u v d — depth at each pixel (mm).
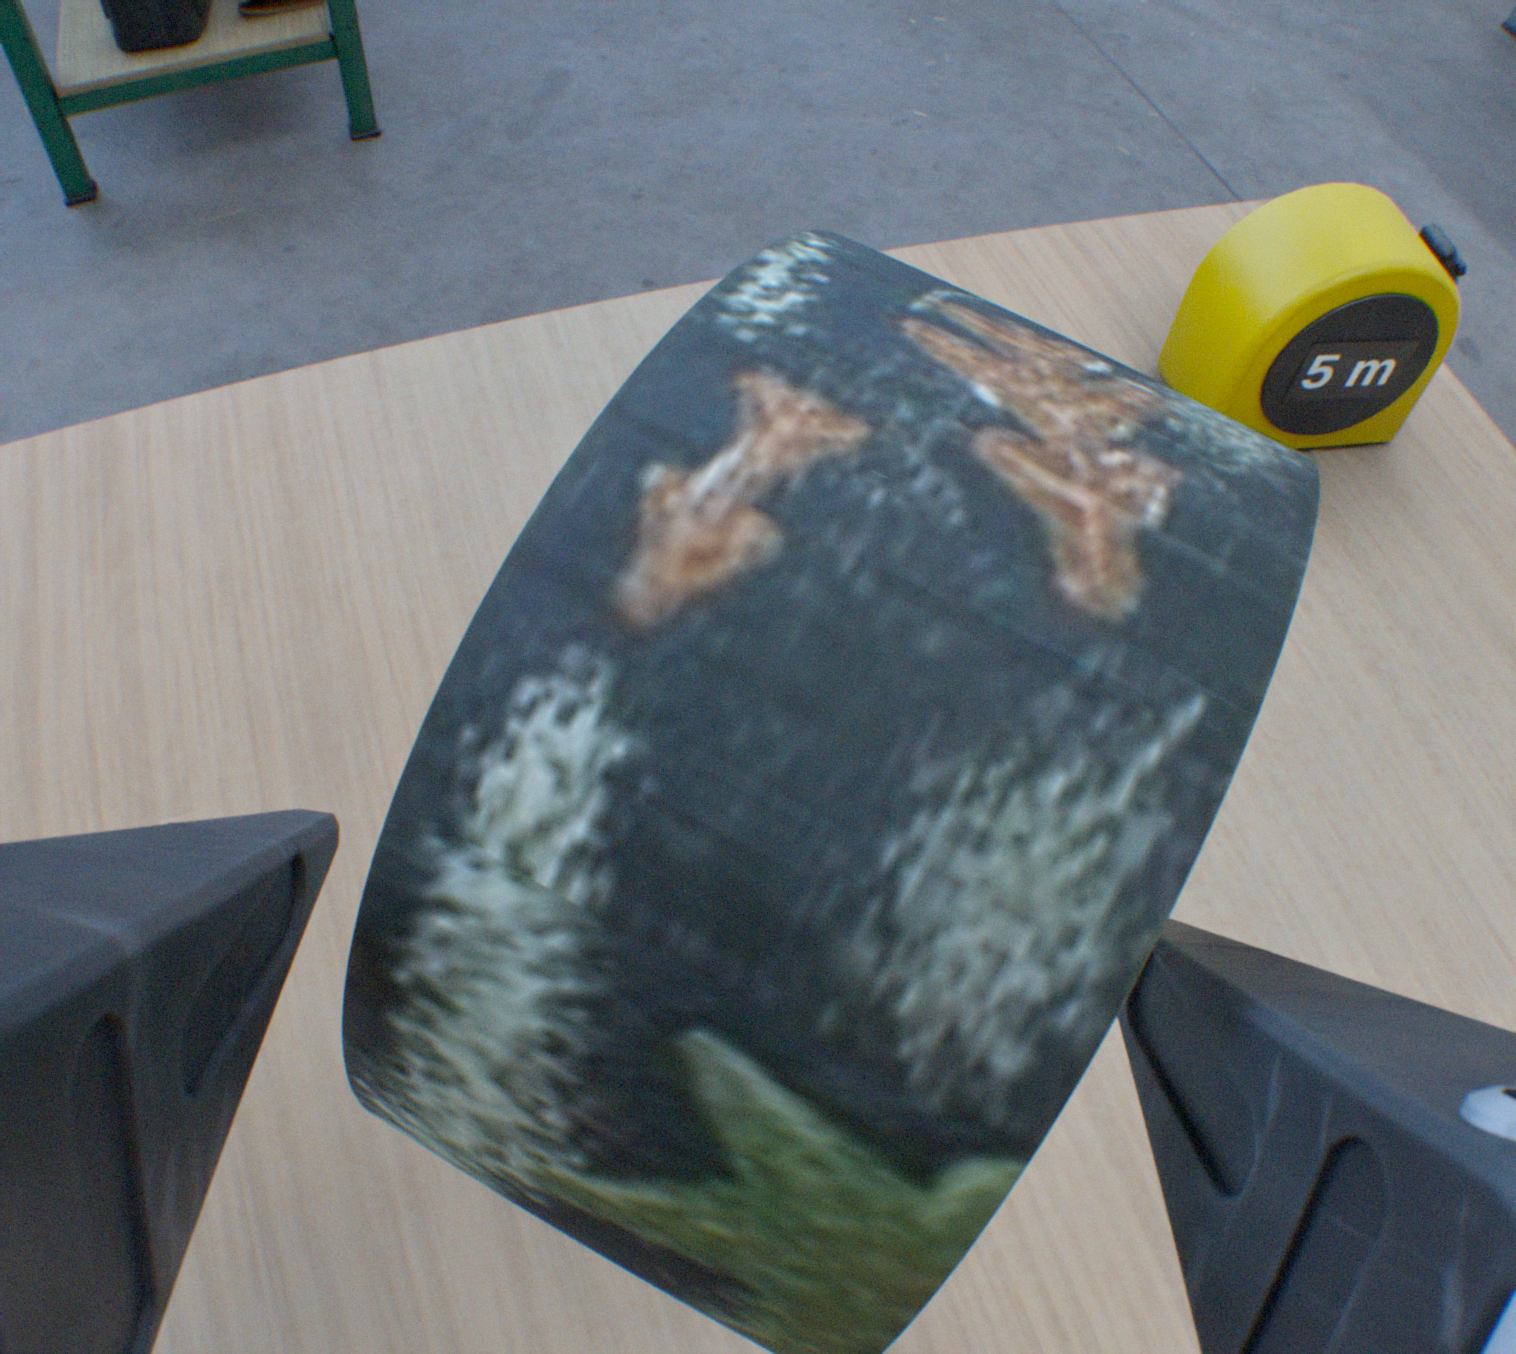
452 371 343
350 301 1575
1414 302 300
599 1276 224
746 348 92
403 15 1976
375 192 1702
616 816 83
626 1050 86
